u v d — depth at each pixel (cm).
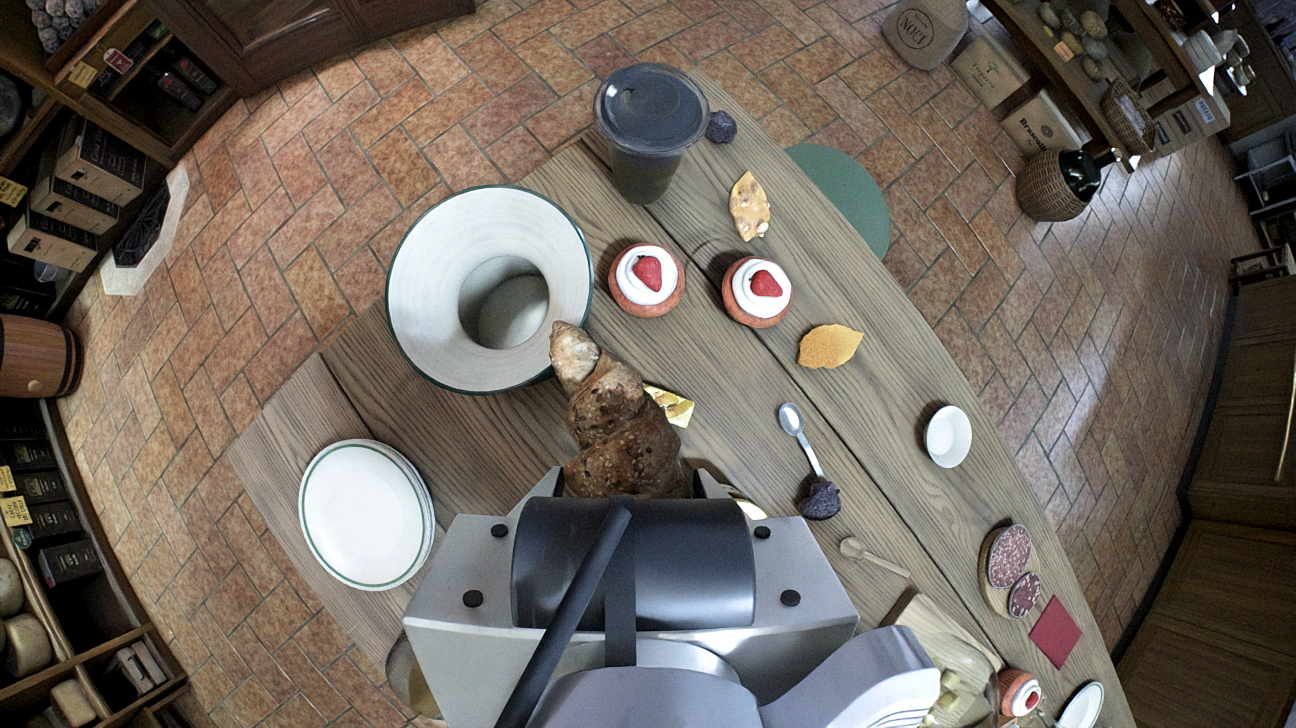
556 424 44.7
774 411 47.4
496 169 124.5
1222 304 174.1
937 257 138.7
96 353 97.1
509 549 13.3
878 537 47.2
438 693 10.7
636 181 41.1
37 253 70.0
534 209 31.0
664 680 8.6
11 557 51.6
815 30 145.0
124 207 98.0
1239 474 112.8
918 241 138.2
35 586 54.0
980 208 144.4
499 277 43.9
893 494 48.0
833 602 11.6
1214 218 185.4
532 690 7.8
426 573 11.7
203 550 98.1
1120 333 149.8
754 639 10.7
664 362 46.7
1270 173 188.2
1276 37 125.6
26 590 51.6
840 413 48.3
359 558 38.5
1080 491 137.6
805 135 137.6
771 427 47.2
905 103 145.6
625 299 41.8
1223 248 183.3
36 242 68.8
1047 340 141.9
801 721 8.4
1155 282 159.5
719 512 12.6
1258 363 130.3
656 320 47.1
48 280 81.1
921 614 44.6
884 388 49.3
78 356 92.2
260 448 40.1
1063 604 49.6
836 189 85.7
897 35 141.3
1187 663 92.1
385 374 43.1
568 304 31.6
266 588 100.7
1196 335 163.1
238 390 106.9
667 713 7.7
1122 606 135.9
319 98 120.0
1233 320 165.4
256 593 99.7
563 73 130.5
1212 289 172.8
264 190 114.3
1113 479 140.9
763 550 14.0
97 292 99.4
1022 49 164.6
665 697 8.1
